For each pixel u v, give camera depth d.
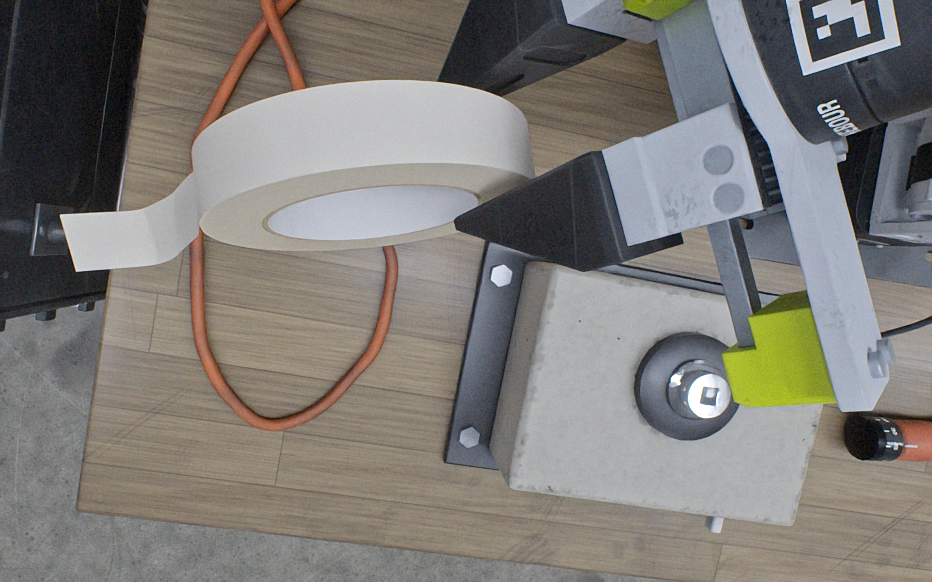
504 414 0.414
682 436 0.373
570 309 0.367
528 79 0.166
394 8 0.414
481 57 0.155
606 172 0.136
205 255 0.415
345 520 0.448
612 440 0.379
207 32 0.401
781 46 0.106
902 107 0.110
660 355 0.366
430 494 0.454
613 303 0.370
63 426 1.291
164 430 0.424
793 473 0.398
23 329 1.260
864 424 0.468
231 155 0.146
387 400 0.442
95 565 1.330
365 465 0.445
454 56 0.165
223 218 0.165
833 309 0.119
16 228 0.517
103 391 0.416
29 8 0.482
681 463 0.387
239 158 0.145
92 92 0.600
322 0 0.408
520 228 0.159
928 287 0.490
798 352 0.131
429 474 0.452
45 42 0.511
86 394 1.290
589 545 0.475
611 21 0.141
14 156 0.497
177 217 0.198
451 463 0.445
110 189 0.672
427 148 0.142
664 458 0.385
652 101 0.444
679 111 0.141
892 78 0.104
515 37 0.143
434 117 0.144
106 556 1.331
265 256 0.420
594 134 0.441
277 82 0.410
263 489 0.437
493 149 0.153
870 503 0.504
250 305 0.423
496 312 0.438
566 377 0.371
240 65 0.398
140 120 0.401
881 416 0.497
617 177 0.135
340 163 0.138
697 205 0.128
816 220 0.118
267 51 0.407
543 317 0.367
